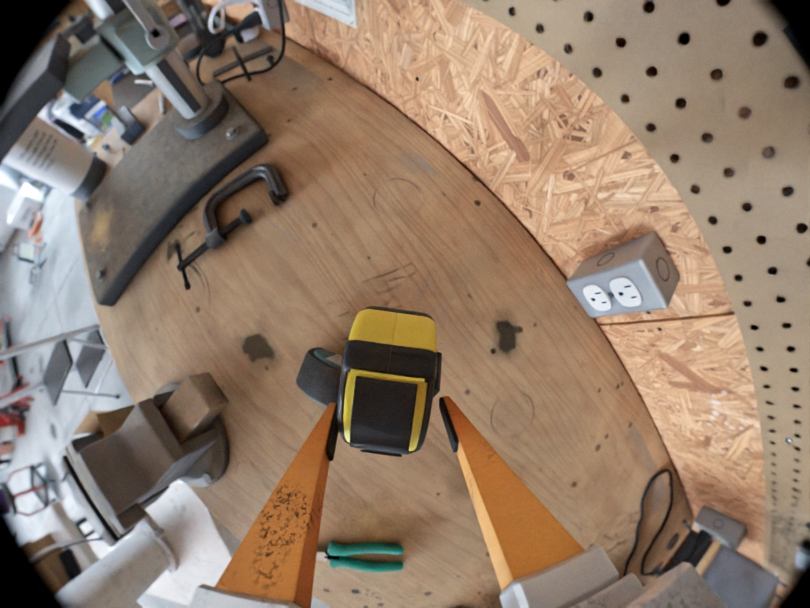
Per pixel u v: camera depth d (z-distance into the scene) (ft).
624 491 0.942
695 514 0.980
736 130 0.175
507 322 0.952
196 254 0.790
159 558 0.589
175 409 0.561
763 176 0.173
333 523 0.782
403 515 0.821
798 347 0.207
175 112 0.766
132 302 0.759
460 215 0.981
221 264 0.846
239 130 0.799
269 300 0.858
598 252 0.771
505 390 0.925
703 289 0.466
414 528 0.817
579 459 0.930
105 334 0.712
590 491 0.919
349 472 0.821
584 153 0.555
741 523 0.540
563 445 0.928
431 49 0.614
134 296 0.764
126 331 0.739
